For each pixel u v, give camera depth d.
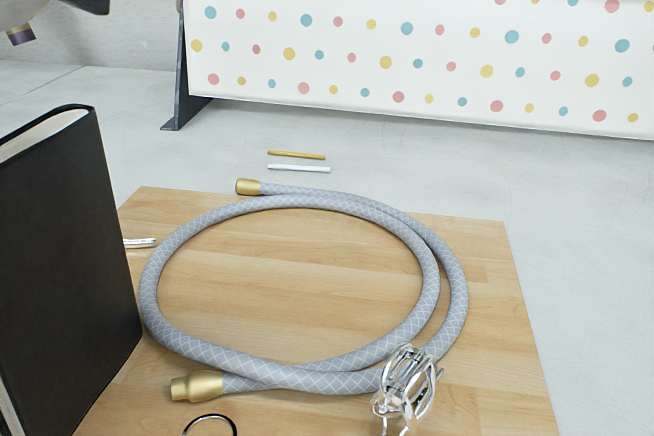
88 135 0.261
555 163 0.602
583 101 0.585
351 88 0.619
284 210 0.491
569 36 0.556
